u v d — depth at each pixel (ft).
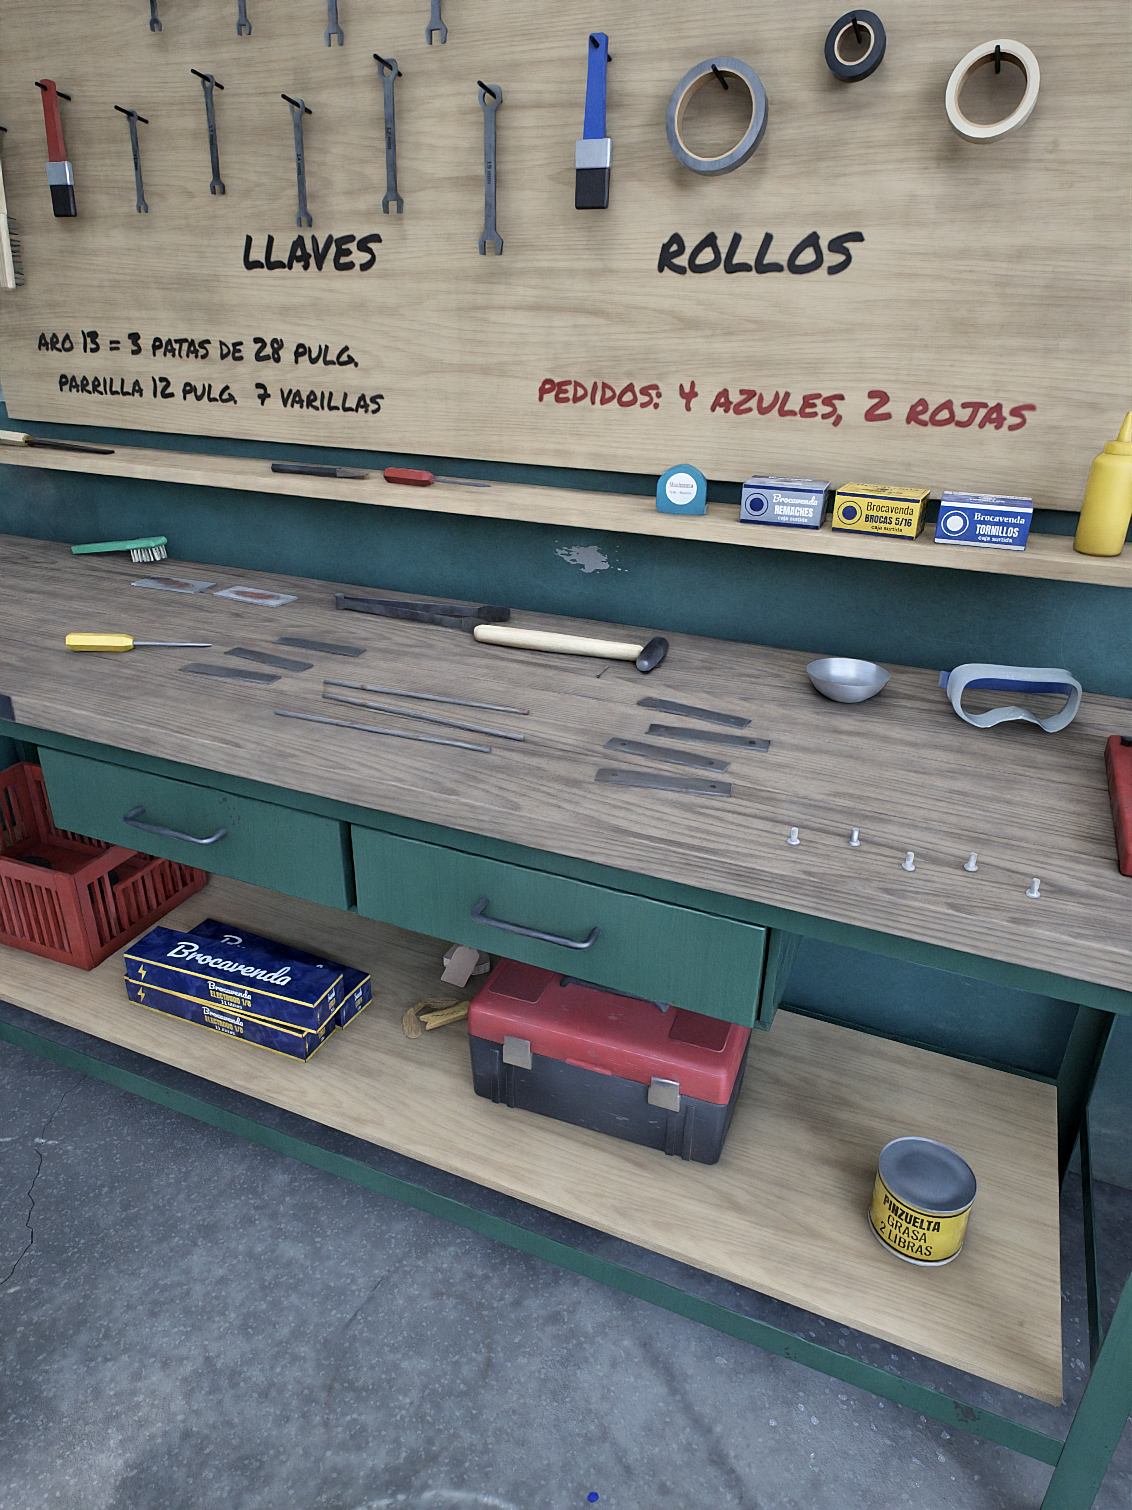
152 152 5.448
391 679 4.519
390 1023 5.523
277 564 6.275
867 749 3.905
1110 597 4.433
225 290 5.593
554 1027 4.658
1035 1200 4.508
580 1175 4.593
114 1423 4.305
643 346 4.777
